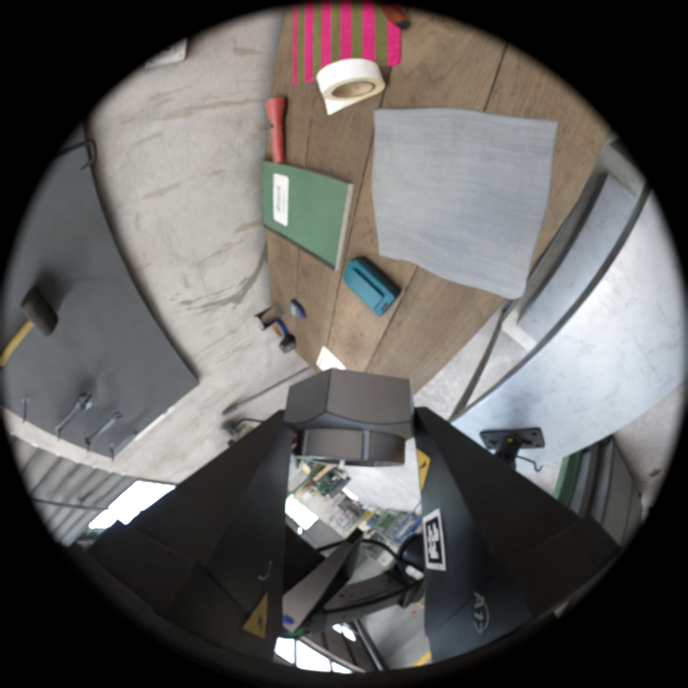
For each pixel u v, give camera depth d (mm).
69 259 207
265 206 548
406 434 75
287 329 940
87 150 107
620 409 211
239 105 285
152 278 450
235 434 1309
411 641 2392
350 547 88
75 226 183
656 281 94
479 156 200
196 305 638
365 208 383
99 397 434
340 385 72
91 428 432
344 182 358
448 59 108
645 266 105
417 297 429
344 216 412
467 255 310
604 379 233
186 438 1038
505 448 442
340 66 143
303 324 819
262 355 1168
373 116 245
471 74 112
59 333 248
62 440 326
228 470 55
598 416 261
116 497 689
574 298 567
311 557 136
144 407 638
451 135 203
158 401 691
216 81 196
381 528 5147
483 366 822
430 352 485
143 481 852
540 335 759
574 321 252
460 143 204
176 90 157
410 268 401
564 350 288
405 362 562
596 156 80
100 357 394
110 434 525
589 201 374
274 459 71
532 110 102
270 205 532
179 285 539
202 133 288
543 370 340
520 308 860
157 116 179
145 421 674
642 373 156
